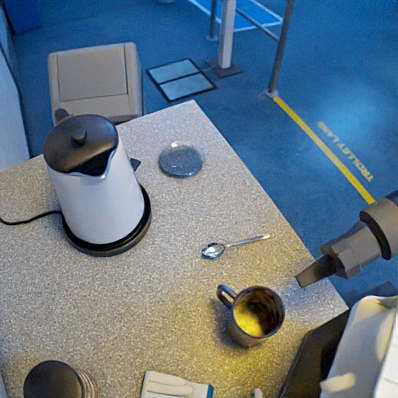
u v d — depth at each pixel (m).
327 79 2.433
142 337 0.515
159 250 0.606
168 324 0.529
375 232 0.431
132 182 0.541
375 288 1.310
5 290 0.548
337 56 2.655
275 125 2.099
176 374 0.483
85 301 0.546
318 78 2.432
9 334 0.502
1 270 0.569
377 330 0.332
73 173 0.436
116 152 0.467
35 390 0.365
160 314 0.539
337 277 1.519
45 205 0.655
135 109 1.181
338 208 1.746
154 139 0.762
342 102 2.274
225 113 2.150
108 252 0.579
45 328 0.514
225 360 0.497
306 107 2.217
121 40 2.696
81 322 0.525
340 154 1.974
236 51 2.603
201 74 2.387
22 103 2.209
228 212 0.654
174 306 0.546
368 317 0.342
